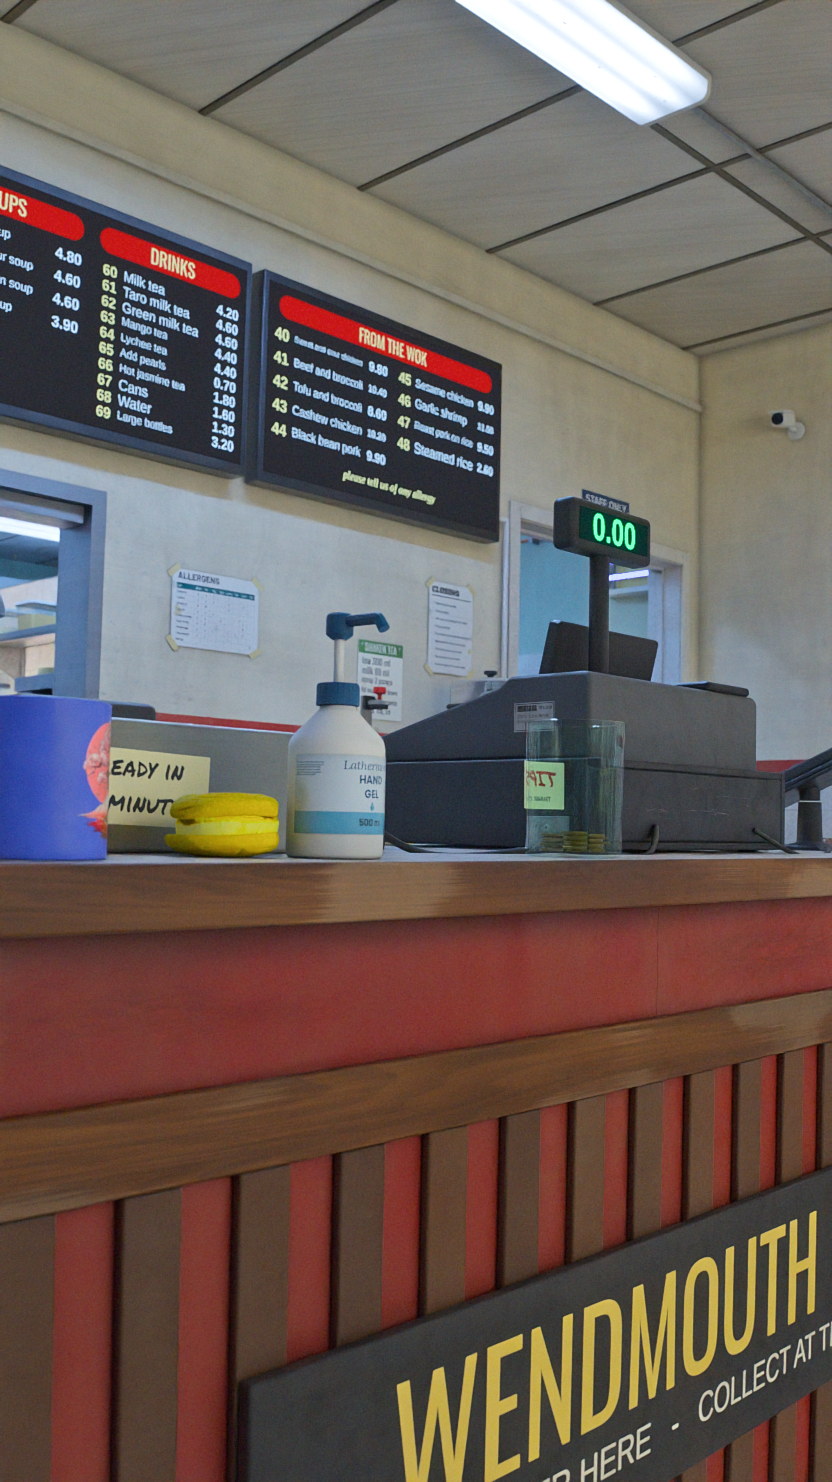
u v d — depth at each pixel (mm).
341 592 3946
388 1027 985
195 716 3548
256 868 829
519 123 3636
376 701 3666
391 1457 944
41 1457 757
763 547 5177
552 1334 1081
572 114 3581
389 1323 977
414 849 1246
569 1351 1096
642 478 5109
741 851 1704
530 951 1108
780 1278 1355
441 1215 1008
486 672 4120
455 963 1040
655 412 5190
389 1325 977
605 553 1519
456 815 1563
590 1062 1144
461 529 4246
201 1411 851
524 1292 1057
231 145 3685
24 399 3129
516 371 4572
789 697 5059
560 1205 1128
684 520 5317
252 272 3730
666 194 4028
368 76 3413
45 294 3175
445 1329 989
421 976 1012
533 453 4626
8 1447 742
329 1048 942
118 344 3324
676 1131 1259
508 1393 1039
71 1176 776
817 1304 1412
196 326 3503
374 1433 933
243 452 3610
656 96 3343
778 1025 1381
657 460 5189
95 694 3323
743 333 5147
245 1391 857
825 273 4569
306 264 3880
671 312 4968
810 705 4995
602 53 3158
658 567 5309
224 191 3664
